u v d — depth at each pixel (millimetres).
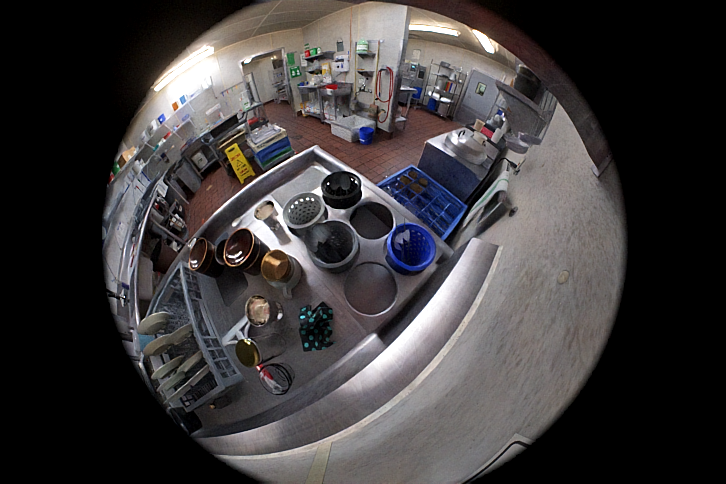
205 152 1805
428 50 1828
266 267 359
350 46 1082
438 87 2588
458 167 771
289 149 1798
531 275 122
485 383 73
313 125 2606
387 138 2309
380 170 1894
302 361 309
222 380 170
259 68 2632
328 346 326
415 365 180
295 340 335
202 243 335
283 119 2966
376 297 397
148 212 489
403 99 3322
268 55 2163
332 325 362
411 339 219
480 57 1103
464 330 184
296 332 345
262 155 1534
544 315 66
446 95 2853
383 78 1418
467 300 225
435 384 127
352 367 246
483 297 207
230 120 1146
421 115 3243
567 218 81
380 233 484
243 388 227
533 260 133
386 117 1863
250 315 286
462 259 296
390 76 1262
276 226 475
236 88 1308
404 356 199
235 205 480
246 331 315
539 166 220
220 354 266
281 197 509
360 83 1706
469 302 220
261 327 338
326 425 123
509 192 417
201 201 1659
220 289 367
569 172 80
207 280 374
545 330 54
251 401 209
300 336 328
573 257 56
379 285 412
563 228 86
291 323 355
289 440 87
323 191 377
